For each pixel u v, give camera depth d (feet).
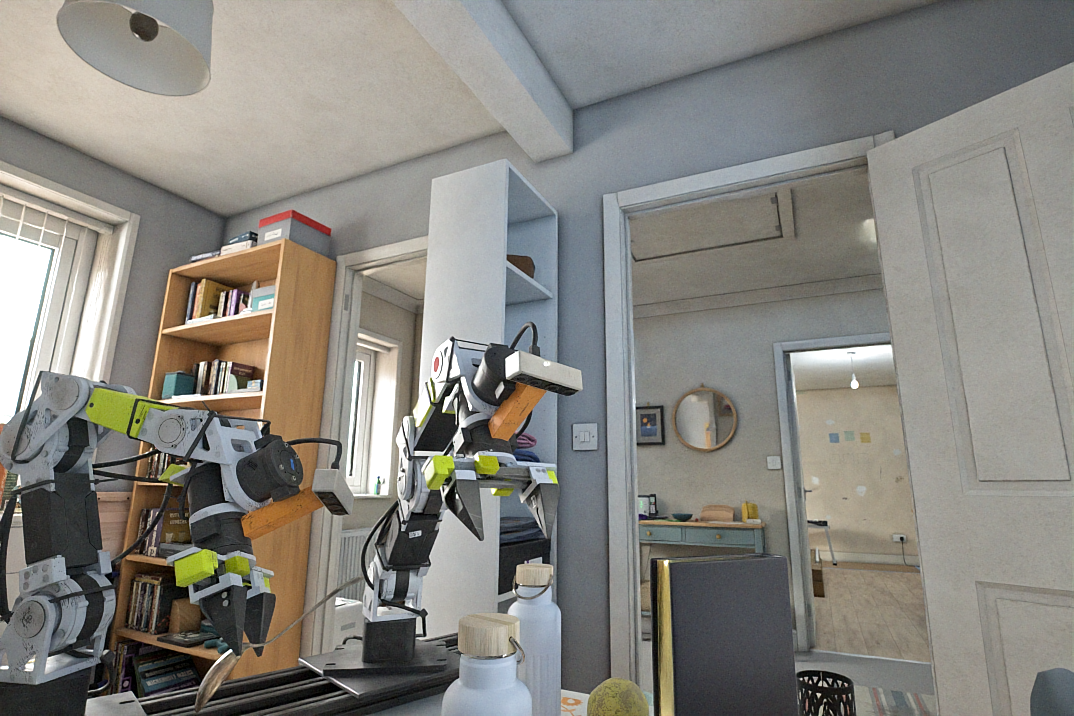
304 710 2.266
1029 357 3.965
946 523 4.225
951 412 4.306
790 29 5.624
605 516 5.670
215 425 1.934
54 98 6.714
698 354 13.791
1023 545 3.835
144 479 2.324
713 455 13.136
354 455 13.092
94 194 7.966
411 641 2.780
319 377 7.708
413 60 6.117
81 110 6.943
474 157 7.487
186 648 6.605
